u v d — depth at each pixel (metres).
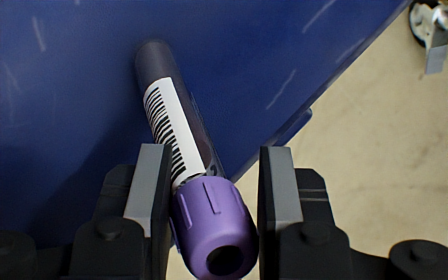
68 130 0.244
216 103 0.251
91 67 0.234
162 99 0.197
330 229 0.136
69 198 0.257
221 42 0.240
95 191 0.258
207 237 0.149
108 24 0.228
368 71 1.354
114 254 0.127
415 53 1.357
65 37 0.227
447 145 1.487
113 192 0.158
